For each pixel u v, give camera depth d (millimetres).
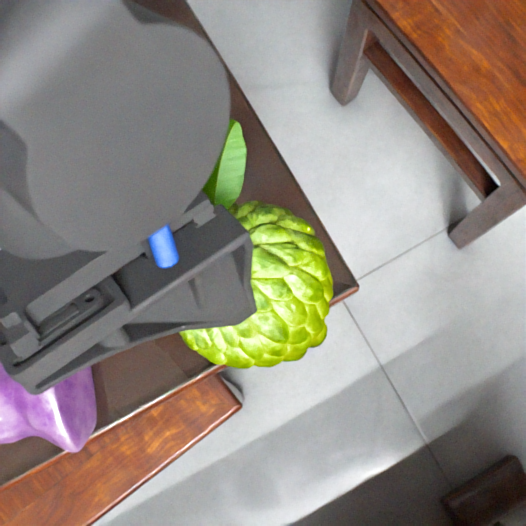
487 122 857
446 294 1223
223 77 190
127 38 164
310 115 1265
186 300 330
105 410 656
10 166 170
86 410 602
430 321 1217
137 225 195
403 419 1195
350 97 1236
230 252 326
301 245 388
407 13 876
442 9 877
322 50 1281
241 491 1180
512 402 1198
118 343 301
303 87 1271
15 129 156
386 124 1262
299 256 380
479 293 1223
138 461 805
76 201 177
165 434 809
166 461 805
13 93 152
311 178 1249
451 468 1184
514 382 1203
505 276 1227
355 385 1203
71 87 161
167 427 810
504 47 870
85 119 167
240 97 695
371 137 1259
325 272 391
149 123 181
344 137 1259
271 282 373
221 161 398
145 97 176
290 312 377
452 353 1210
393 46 935
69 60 157
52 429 562
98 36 159
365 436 1192
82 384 606
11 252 281
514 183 895
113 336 297
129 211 191
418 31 873
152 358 662
